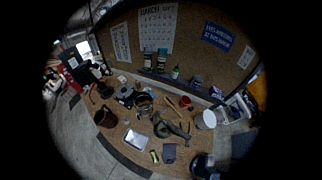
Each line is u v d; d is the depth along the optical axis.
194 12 0.097
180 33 0.221
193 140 0.313
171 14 0.151
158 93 0.616
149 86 0.680
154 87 0.673
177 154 0.257
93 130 0.818
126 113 0.449
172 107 0.487
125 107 0.477
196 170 0.130
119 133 0.334
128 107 0.468
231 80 0.210
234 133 0.666
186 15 0.128
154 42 0.325
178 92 1.798
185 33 0.209
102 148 0.630
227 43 0.112
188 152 0.257
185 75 0.407
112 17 0.190
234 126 0.816
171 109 0.500
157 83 2.028
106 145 0.698
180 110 0.494
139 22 0.234
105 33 0.352
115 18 0.215
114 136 0.311
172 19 0.173
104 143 0.712
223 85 0.271
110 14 0.143
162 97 0.584
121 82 0.671
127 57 0.524
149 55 0.348
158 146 0.302
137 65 0.553
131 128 0.351
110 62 0.696
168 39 0.277
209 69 0.277
